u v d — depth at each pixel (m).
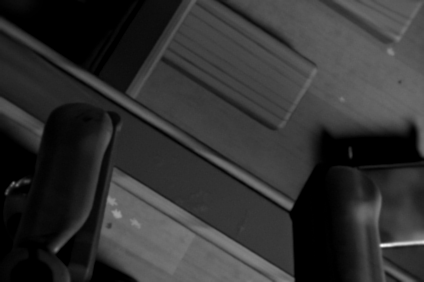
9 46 0.293
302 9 0.536
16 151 0.516
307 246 0.174
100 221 0.159
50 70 0.295
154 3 0.477
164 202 0.302
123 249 0.522
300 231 0.182
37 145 0.517
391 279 0.308
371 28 0.522
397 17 0.519
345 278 0.162
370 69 0.540
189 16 0.505
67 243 0.152
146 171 0.298
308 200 0.181
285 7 0.535
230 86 0.508
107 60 0.474
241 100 0.509
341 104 0.538
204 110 0.528
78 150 0.164
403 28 0.520
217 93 0.511
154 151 0.299
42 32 0.518
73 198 0.157
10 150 0.515
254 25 0.511
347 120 0.538
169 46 0.504
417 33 0.544
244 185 0.302
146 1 0.476
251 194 0.302
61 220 0.153
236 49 0.508
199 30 0.506
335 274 0.163
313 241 0.171
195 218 0.303
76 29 0.520
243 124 0.531
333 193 0.174
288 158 0.534
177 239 0.526
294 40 0.535
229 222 0.301
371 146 0.540
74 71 0.299
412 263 0.542
